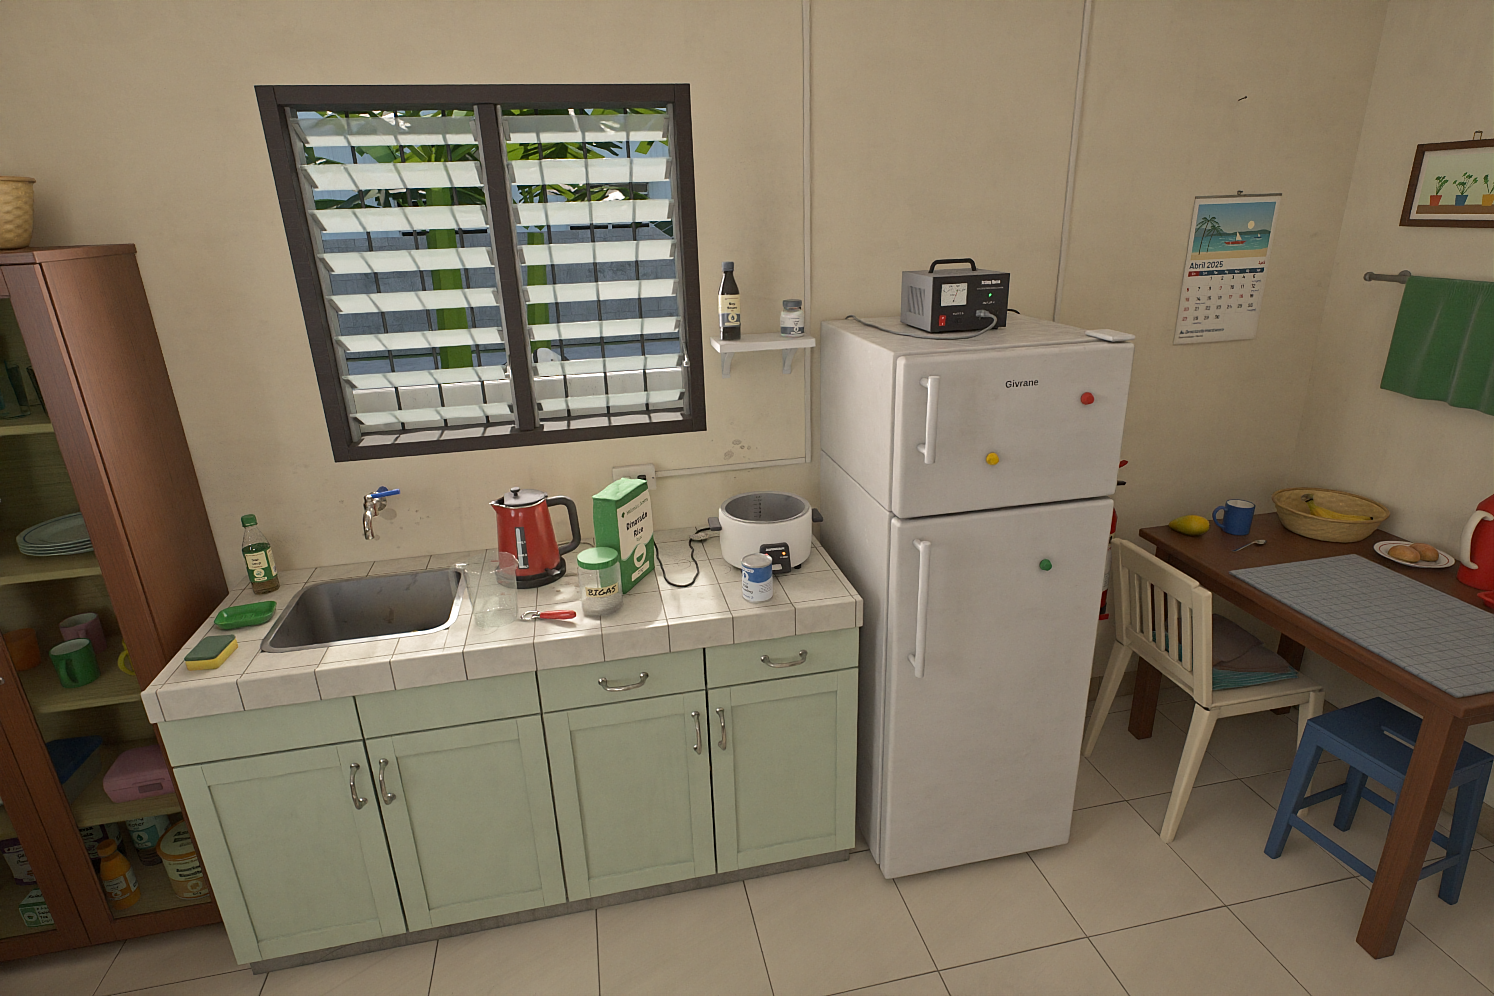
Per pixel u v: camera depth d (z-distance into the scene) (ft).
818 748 6.762
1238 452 8.919
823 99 6.806
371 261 6.683
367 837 6.110
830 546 7.662
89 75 5.725
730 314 6.876
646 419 7.501
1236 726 9.107
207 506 6.843
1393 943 6.285
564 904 6.913
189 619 6.382
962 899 6.983
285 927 6.249
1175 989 6.137
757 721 6.542
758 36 6.544
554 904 6.687
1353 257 8.160
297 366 6.632
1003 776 6.910
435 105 6.359
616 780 6.444
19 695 5.804
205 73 5.862
